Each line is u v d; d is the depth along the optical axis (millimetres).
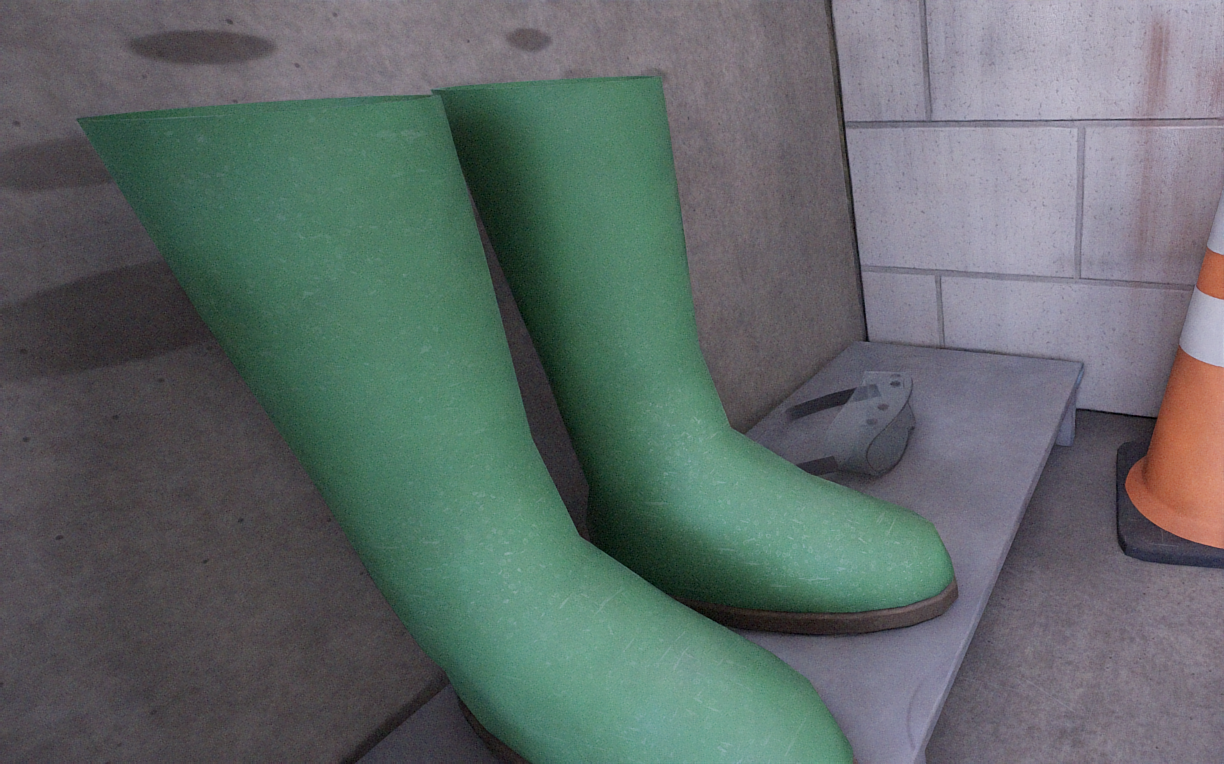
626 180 412
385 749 452
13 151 305
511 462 367
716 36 715
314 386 305
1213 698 594
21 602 321
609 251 422
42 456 322
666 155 435
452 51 473
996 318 1025
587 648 378
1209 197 860
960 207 968
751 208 802
